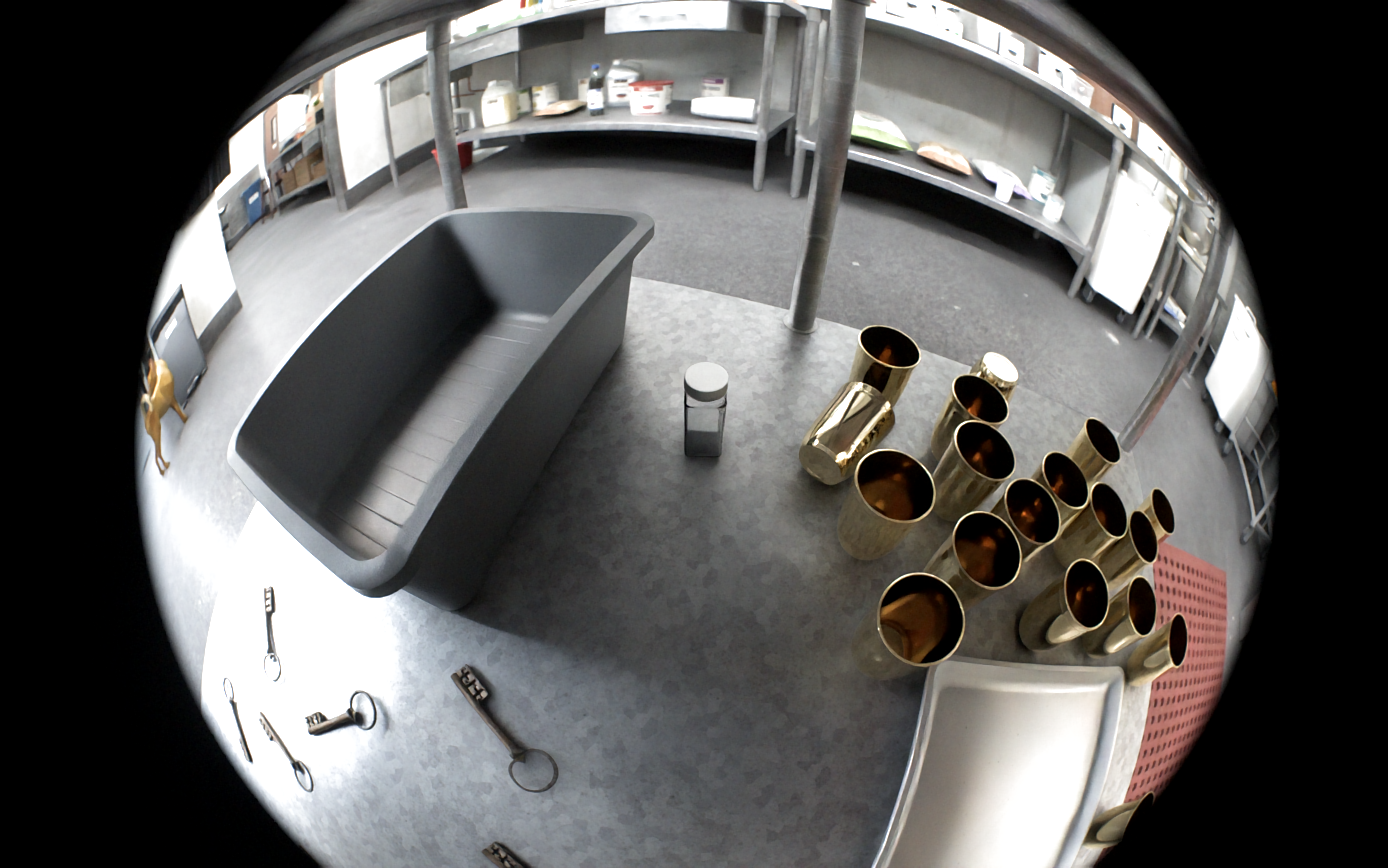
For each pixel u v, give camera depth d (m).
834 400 0.509
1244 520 0.684
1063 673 0.336
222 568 0.554
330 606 0.377
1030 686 0.350
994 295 1.291
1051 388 1.017
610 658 0.389
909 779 0.291
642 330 0.673
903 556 0.460
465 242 0.618
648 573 0.444
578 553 0.454
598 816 0.291
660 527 0.476
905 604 0.381
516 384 0.345
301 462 0.422
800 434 0.559
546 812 0.287
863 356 0.513
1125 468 0.544
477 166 2.057
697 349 0.649
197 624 0.408
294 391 0.396
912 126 1.710
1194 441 0.952
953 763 0.313
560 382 0.471
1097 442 0.482
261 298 1.374
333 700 0.306
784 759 0.333
